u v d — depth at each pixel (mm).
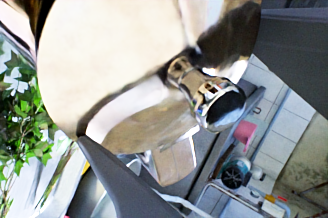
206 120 84
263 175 2561
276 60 120
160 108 97
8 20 112
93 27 85
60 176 549
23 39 105
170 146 123
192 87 87
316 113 3135
